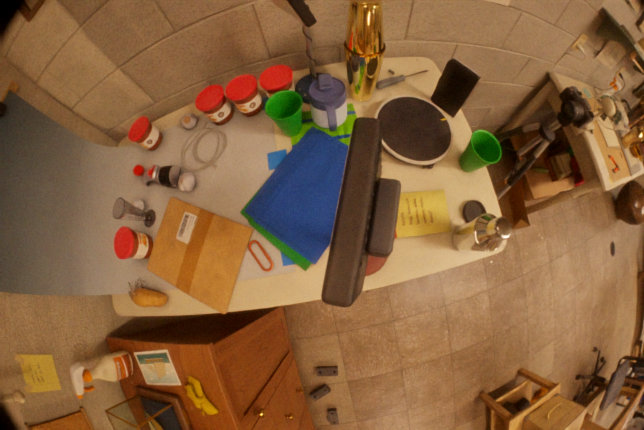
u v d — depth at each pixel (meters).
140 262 0.528
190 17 0.345
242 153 0.569
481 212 0.509
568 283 1.110
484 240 0.371
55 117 0.311
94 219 0.481
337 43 0.556
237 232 0.526
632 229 1.091
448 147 0.503
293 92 0.478
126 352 0.421
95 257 0.462
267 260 0.514
